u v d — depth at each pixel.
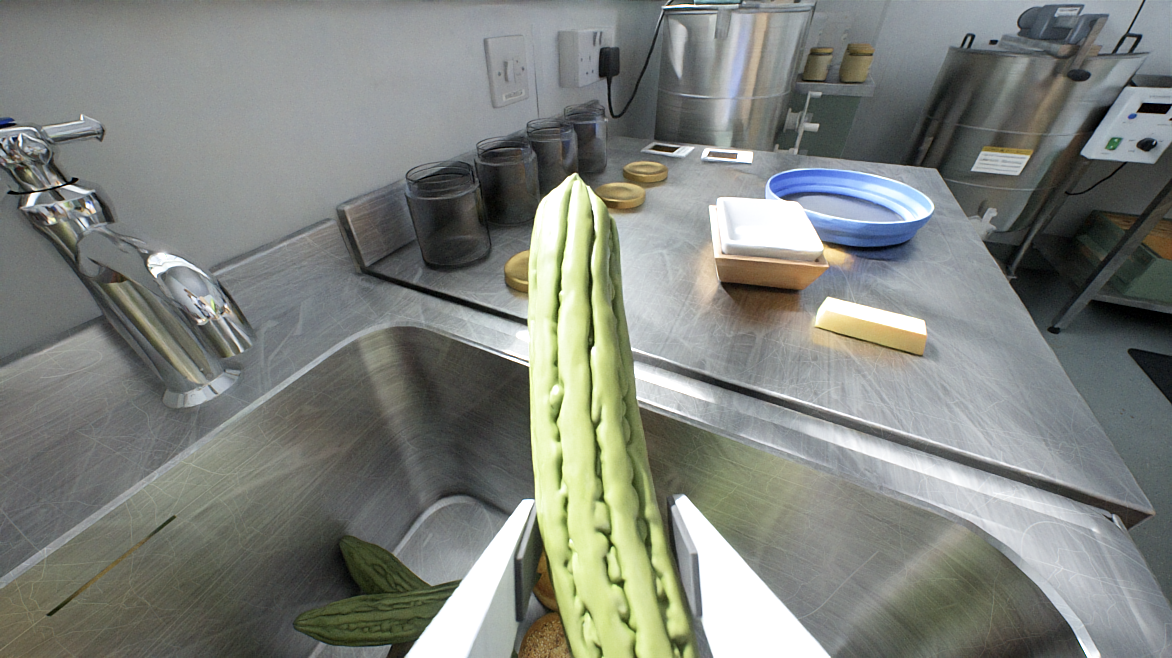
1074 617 0.181
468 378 0.366
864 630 0.288
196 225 0.316
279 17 0.331
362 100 0.410
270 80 0.336
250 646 0.323
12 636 0.207
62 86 0.243
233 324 0.201
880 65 1.837
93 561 0.229
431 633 0.067
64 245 0.216
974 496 0.224
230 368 0.304
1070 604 0.184
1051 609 0.188
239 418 0.282
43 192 0.206
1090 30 1.134
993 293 0.382
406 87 0.452
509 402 0.356
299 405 0.318
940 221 0.507
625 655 0.093
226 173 0.325
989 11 1.611
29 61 0.230
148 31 0.268
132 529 0.241
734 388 0.302
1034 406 0.276
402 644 0.359
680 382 0.294
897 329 0.318
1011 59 1.288
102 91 0.257
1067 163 1.385
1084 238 1.741
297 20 0.342
